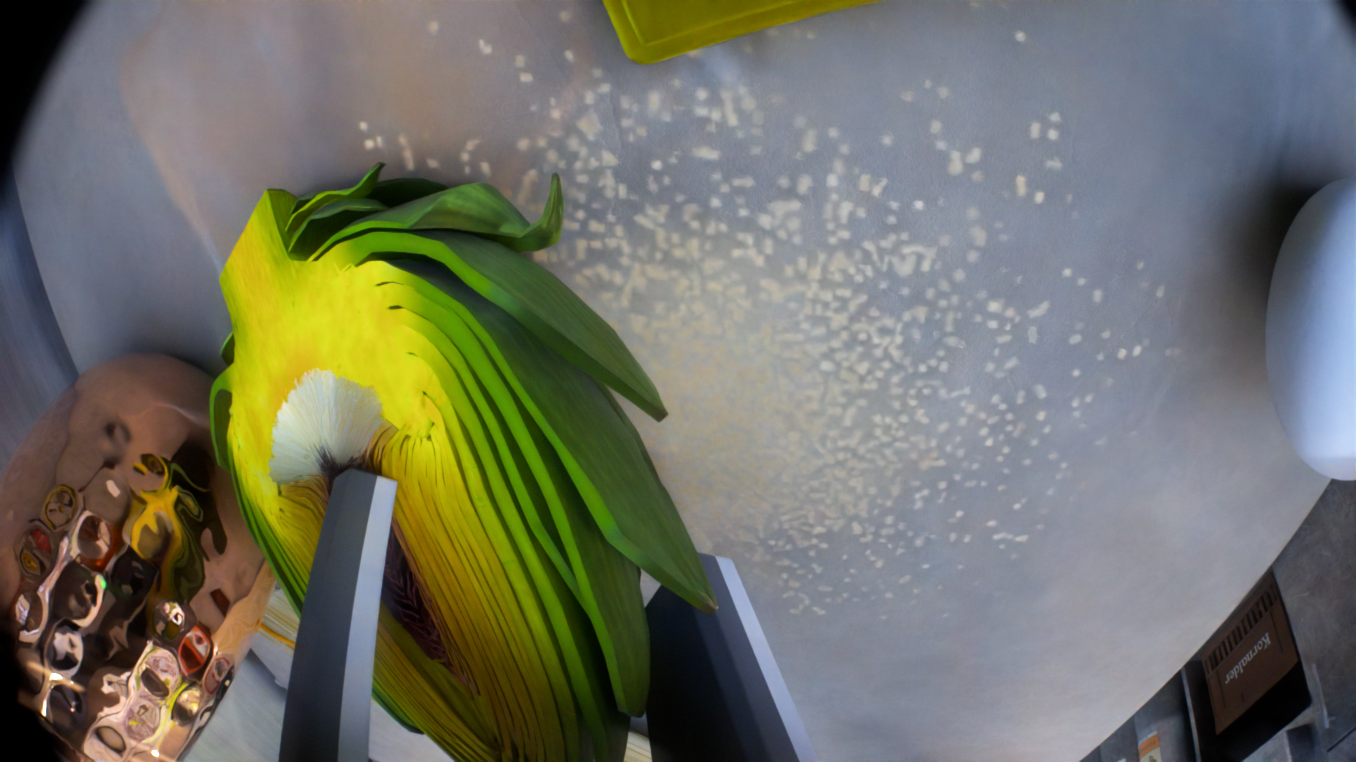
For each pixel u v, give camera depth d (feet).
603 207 0.362
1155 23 0.243
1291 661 3.564
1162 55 0.253
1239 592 0.500
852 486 0.467
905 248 0.352
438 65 0.315
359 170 0.360
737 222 0.358
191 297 0.443
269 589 0.474
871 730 0.714
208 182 0.371
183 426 0.395
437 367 0.260
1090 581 0.505
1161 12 0.238
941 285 0.363
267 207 0.294
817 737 0.739
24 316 0.464
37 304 0.487
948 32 0.275
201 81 0.319
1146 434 0.403
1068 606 0.529
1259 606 4.519
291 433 0.326
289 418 0.322
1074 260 0.338
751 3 0.237
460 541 0.281
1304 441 0.266
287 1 0.287
